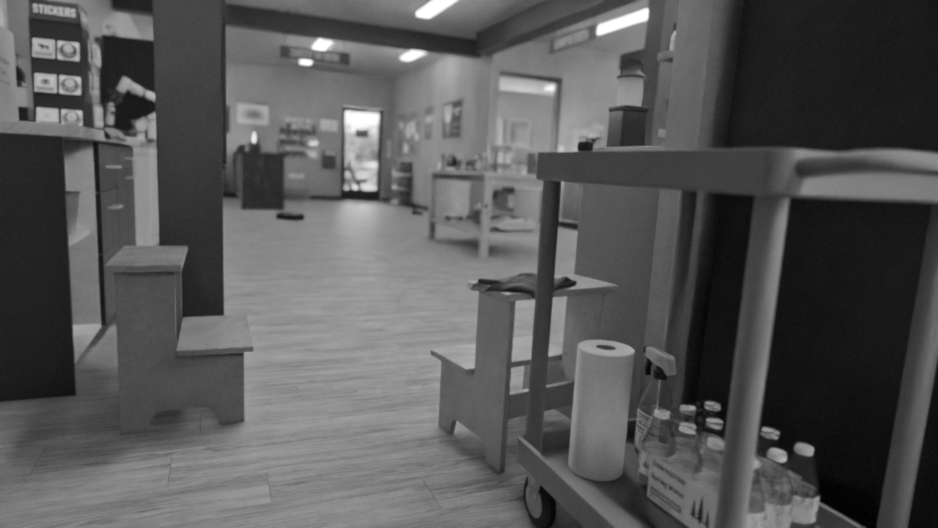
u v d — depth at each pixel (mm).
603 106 9489
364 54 10613
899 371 1077
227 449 1671
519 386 2286
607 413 1256
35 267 1882
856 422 1151
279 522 1347
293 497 1450
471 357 1798
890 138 1086
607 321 1913
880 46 1101
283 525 1336
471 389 1719
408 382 2267
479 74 9088
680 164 880
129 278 1665
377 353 2597
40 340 1920
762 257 770
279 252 5309
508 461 1688
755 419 802
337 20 8142
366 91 13146
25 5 4122
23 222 1851
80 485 1453
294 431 1805
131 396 1716
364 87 13115
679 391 1576
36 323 1908
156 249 1930
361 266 4803
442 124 10562
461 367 1711
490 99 8737
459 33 8594
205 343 1798
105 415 1846
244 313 3151
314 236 6591
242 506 1401
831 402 1197
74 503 1378
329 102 12883
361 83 13077
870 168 664
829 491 1203
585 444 1280
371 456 1675
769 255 766
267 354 2506
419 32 8597
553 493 1225
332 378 2266
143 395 1728
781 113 1294
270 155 9673
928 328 933
